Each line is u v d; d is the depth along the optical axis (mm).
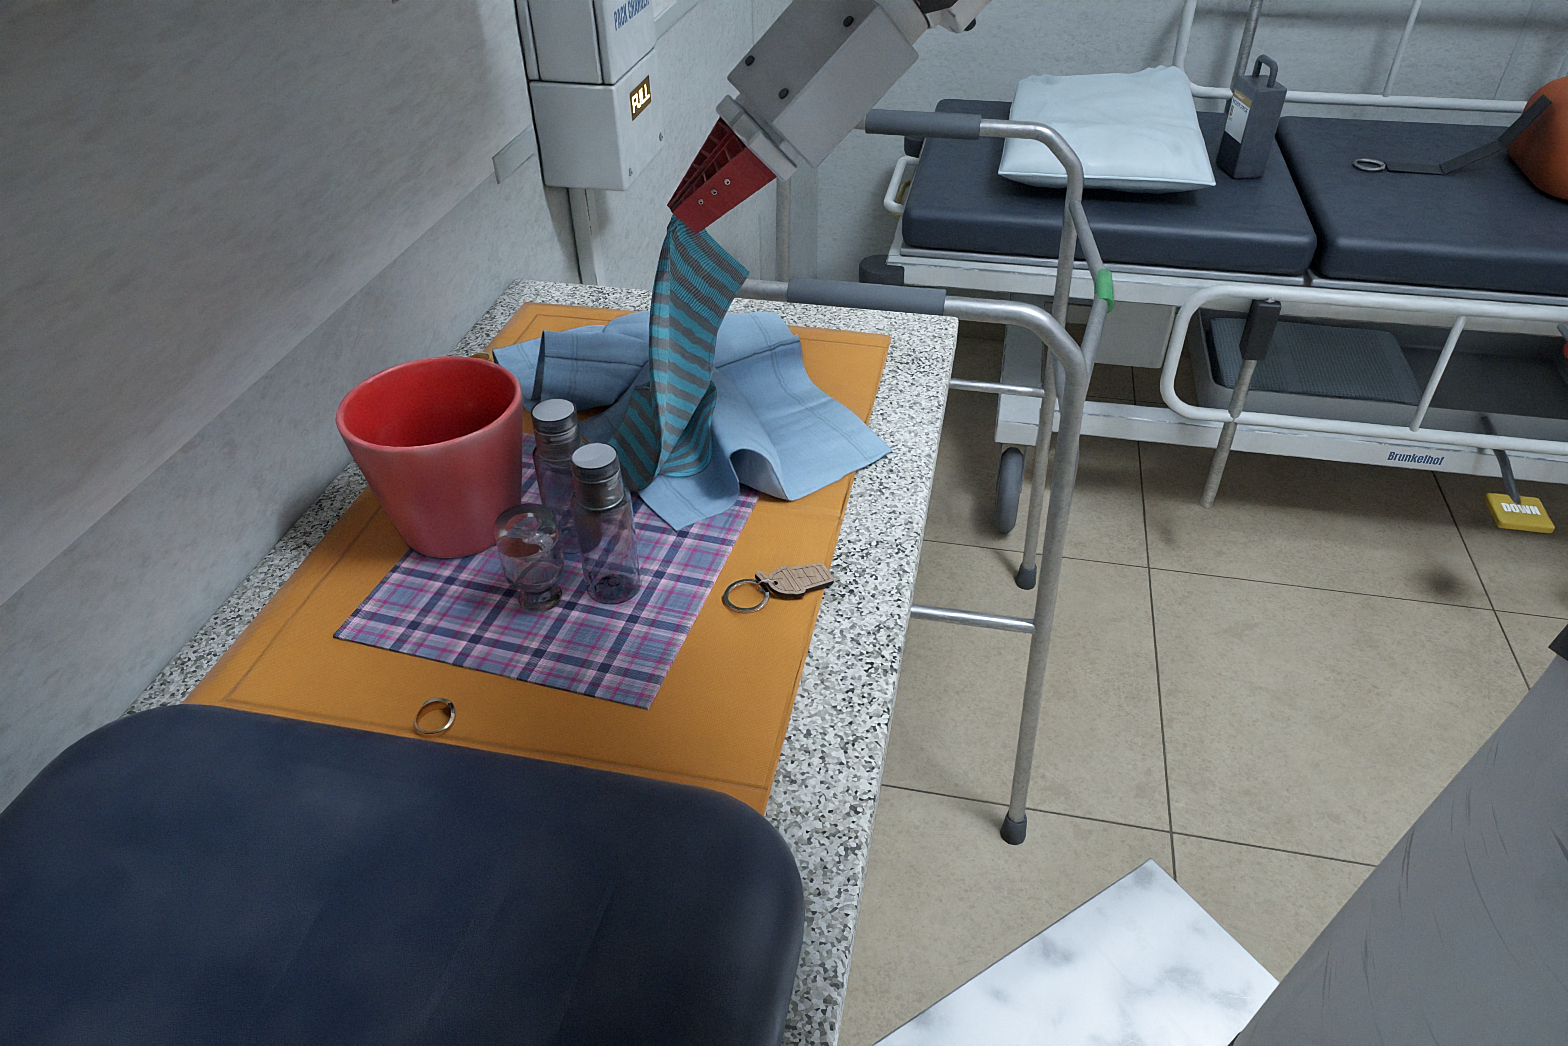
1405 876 237
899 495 730
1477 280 1634
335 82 708
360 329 769
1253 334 1685
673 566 667
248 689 594
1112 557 2041
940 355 877
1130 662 1827
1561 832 198
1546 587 1961
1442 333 2182
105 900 443
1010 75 2303
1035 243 1741
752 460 711
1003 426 1970
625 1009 406
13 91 484
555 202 1075
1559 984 196
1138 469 2261
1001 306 1049
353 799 483
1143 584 1980
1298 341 2119
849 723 573
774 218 2108
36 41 492
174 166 581
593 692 586
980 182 1832
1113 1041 620
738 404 767
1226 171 1848
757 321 913
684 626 625
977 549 2065
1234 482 2221
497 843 464
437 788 488
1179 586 1975
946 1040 622
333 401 748
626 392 806
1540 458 1853
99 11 523
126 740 515
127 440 572
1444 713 1731
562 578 660
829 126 577
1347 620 1900
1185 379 2541
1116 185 1723
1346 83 2180
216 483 642
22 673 525
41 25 493
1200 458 2290
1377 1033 224
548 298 965
